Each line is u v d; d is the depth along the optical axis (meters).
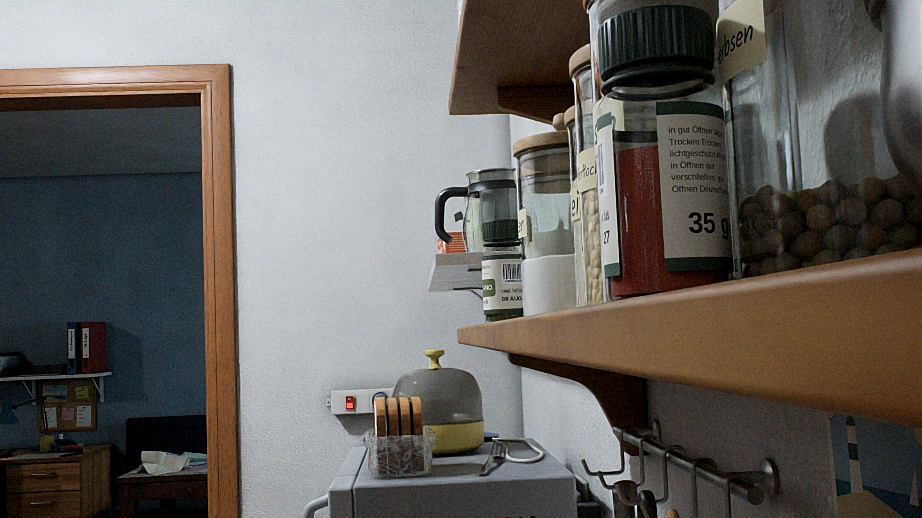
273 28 2.252
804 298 0.122
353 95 2.248
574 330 0.298
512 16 0.795
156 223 5.867
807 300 0.121
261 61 2.244
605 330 0.249
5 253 5.803
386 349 2.201
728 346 0.152
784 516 0.635
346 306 2.205
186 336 5.817
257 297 2.196
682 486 0.880
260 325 2.191
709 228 0.295
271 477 2.163
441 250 1.725
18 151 5.086
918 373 0.095
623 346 0.228
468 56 0.904
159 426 5.649
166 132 4.775
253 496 2.157
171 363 5.799
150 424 5.649
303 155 2.230
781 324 0.130
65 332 5.782
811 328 0.120
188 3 2.247
